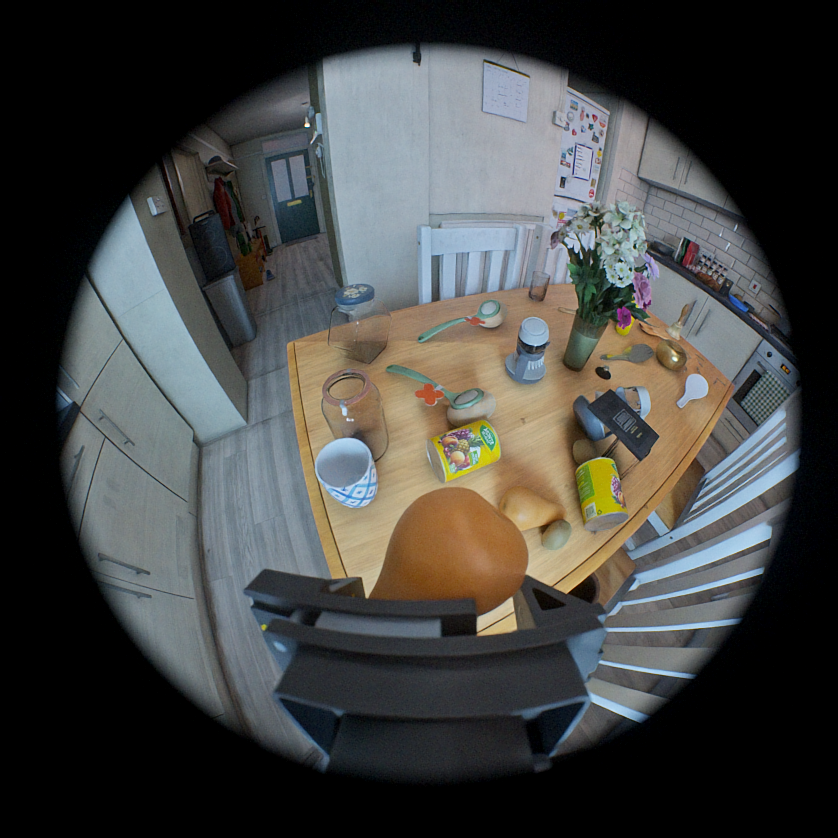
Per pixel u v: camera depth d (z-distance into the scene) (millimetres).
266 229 4221
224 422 1365
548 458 476
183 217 1205
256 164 3079
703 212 1052
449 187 1020
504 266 1420
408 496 433
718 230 1017
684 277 1210
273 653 57
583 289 470
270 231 4301
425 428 522
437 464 425
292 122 2459
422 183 945
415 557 97
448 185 1011
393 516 411
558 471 457
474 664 52
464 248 792
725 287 1010
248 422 1481
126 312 653
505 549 96
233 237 2625
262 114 1738
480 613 93
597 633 51
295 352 697
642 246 351
